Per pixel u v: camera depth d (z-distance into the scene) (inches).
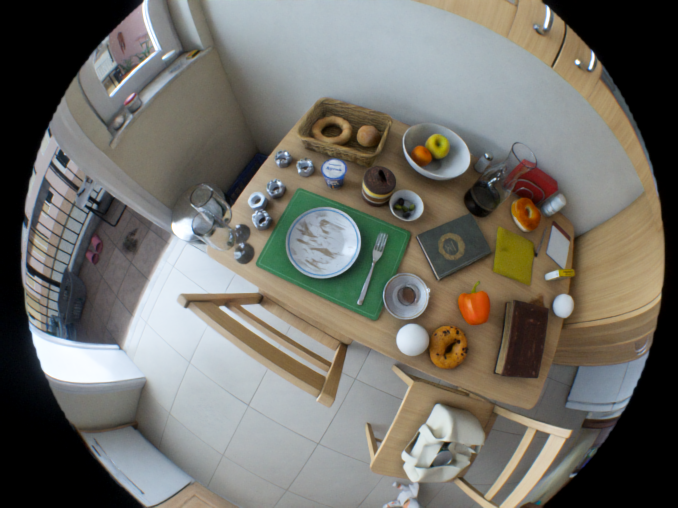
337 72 26.63
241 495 36.56
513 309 20.60
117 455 19.32
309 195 25.57
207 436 41.79
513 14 4.60
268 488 38.12
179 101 28.49
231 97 38.63
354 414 44.73
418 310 21.86
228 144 45.62
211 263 54.05
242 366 47.42
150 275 53.06
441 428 25.30
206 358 47.61
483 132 24.54
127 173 26.16
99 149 18.74
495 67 16.12
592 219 22.55
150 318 49.76
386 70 23.45
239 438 42.28
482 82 18.69
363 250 23.82
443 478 21.63
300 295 22.80
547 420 40.64
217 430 42.53
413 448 26.33
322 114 28.57
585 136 14.66
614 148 11.57
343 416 44.61
